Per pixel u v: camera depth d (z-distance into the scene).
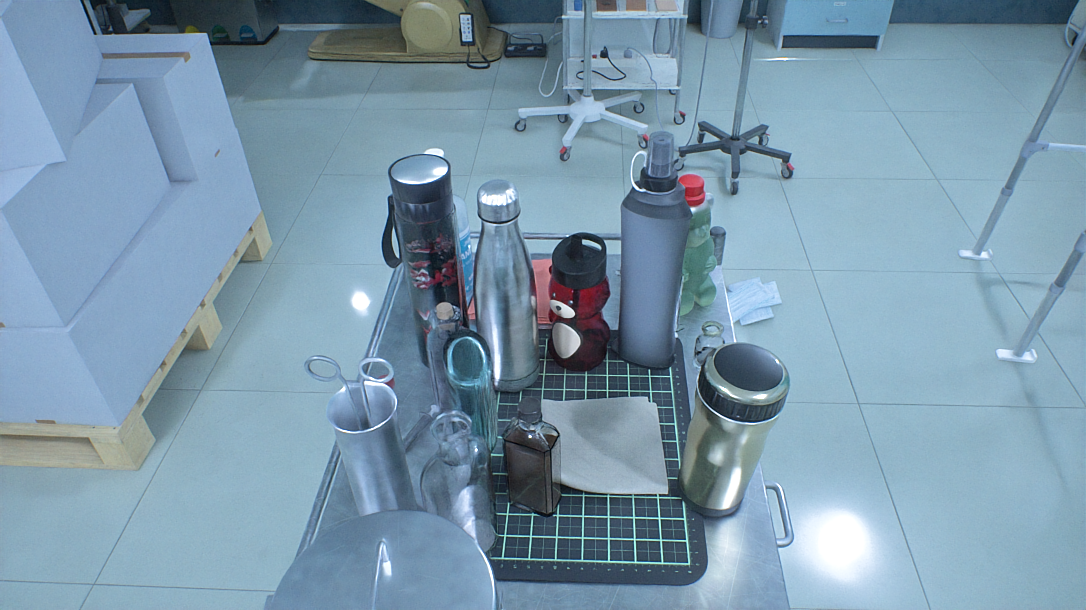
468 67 3.878
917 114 3.388
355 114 3.484
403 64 3.924
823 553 1.716
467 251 1.008
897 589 1.646
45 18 1.676
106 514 1.830
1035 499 1.816
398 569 0.574
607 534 0.759
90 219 1.764
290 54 4.059
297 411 2.078
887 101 3.495
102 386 1.784
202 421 2.056
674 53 3.452
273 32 4.269
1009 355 2.178
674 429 0.862
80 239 1.727
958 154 3.105
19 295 1.618
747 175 3.003
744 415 0.671
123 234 1.896
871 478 1.873
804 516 1.792
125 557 1.739
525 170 3.063
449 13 3.754
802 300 2.404
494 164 3.105
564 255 0.863
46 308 1.640
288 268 2.583
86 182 1.750
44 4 1.688
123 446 1.869
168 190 2.111
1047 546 1.718
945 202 2.829
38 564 1.728
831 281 2.476
